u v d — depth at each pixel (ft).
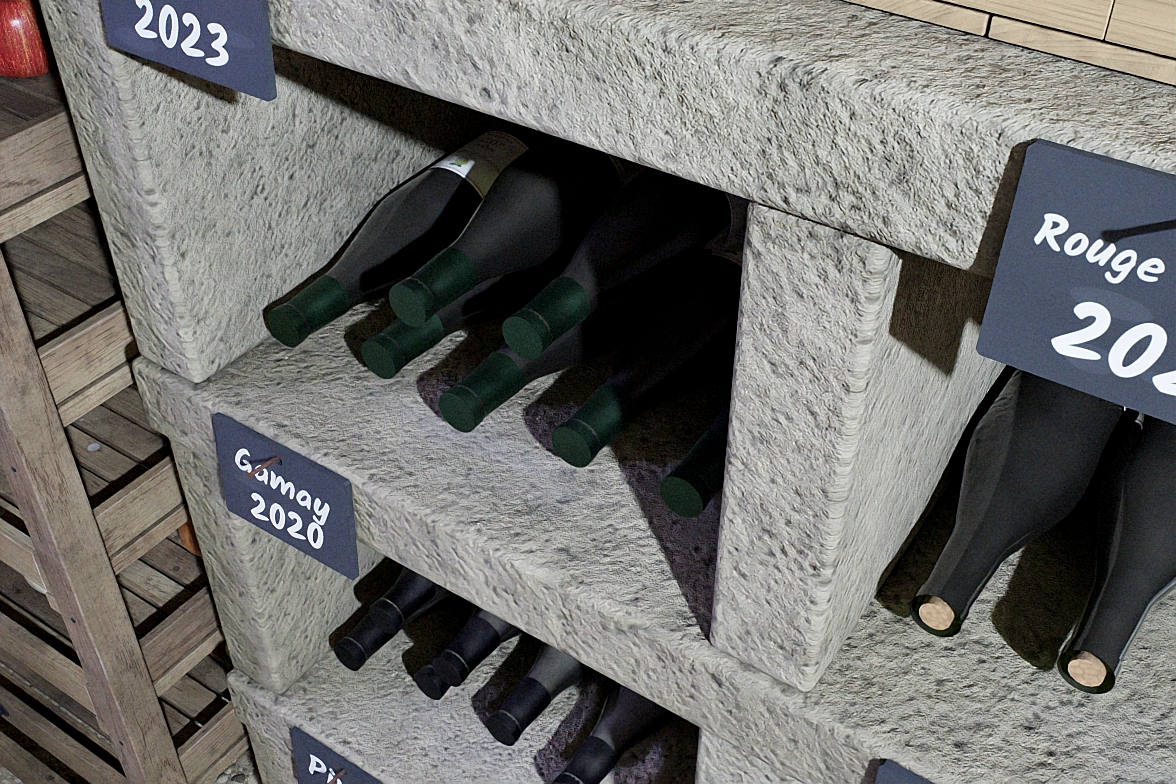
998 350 1.611
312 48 2.116
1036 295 1.547
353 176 3.220
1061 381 1.582
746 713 2.412
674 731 3.719
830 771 2.356
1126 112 1.493
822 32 1.673
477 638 3.491
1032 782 2.186
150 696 3.949
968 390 2.537
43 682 4.848
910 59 1.607
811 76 1.606
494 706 3.789
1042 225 1.501
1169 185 1.396
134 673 3.847
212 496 3.333
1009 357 1.607
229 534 3.397
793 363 1.905
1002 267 1.555
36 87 3.522
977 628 2.452
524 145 3.461
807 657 2.257
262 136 2.905
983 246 1.590
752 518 2.142
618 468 2.809
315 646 3.862
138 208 2.747
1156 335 1.484
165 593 4.416
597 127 1.850
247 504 3.075
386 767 3.625
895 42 1.648
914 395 2.155
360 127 3.175
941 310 2.098
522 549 2.617
